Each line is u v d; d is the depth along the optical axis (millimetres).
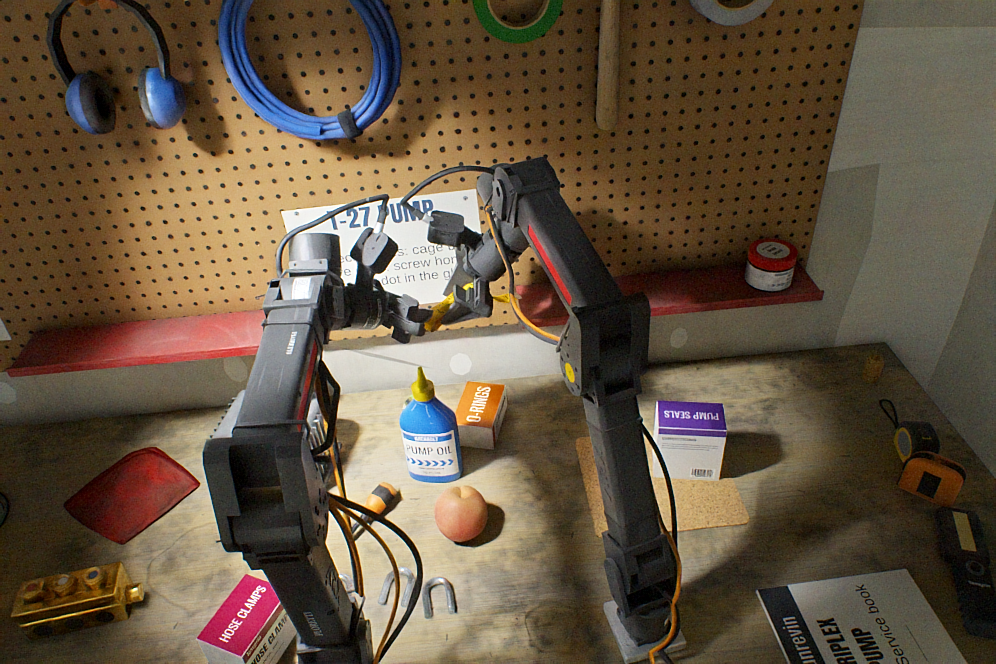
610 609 994
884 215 1258
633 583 918
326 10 980
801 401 1307
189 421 1365
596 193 1168
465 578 1063
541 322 1174
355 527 1124
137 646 1011
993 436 1612
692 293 1208
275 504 664
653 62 1052
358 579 840
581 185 1158
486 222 1184
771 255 1173
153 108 952
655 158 1140
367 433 1311
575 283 827
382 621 1017
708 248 1244
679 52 1047
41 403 1363
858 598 994
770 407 1300
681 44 1040
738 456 1214
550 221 882
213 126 1060
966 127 1174
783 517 1113
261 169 1103
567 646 972
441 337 1342
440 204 1158
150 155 1078
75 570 1117
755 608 998
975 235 1296
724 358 1412
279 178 1114
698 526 1106
